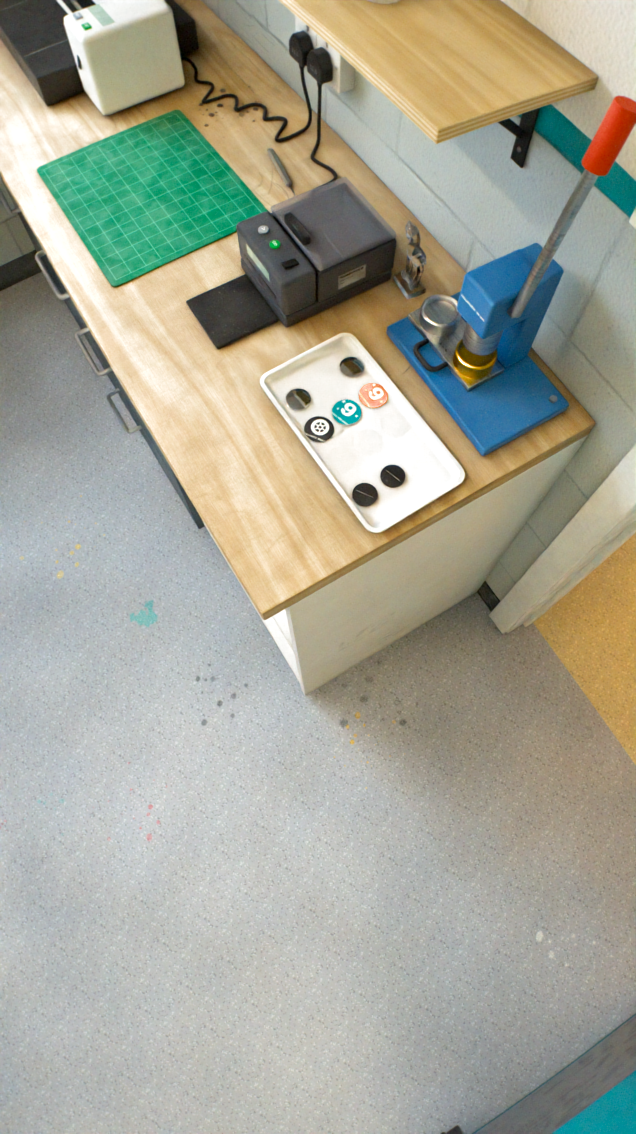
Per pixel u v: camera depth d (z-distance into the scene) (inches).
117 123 46.85
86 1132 52.52
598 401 37.82
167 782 62.99
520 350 37.87
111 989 56.77
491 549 54.22
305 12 27.01
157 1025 55.88
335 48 26.74
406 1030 56.21
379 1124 53.49
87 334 66.65
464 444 38.04
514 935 59.02
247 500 36.60
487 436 37.43
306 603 37.35
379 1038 55.96
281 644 62.94
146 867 60.40
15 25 47.54
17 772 62.92
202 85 48.45
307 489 36.90
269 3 44.38
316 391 38.90
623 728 65.49
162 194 44.10
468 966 58.10
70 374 78.07
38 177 44.86
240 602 69.08
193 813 62.11
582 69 25.94
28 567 69.90
